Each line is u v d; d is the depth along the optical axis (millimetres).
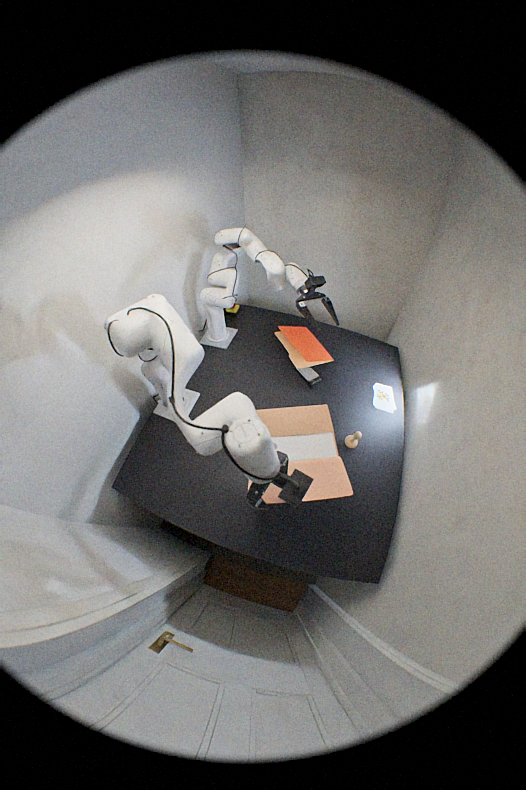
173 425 955
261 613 1009
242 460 347
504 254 216
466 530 333
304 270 1431
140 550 805
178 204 645
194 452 888
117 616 307
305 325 1265
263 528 725
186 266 910
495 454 324
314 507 754
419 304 1011
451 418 598
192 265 949
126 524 1048
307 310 743
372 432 894
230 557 1390
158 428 949
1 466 337
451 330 659
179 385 387
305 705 175
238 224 1167
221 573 1321
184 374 392
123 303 664
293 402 991
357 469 816
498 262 265
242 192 1007
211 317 1057
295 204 1004
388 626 378
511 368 294
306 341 1149
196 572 1099
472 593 175
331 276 1382
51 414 510
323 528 709
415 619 297
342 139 469
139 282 691
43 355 433
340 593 848
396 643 278
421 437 793
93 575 386
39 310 371
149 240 629
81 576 343
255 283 1696
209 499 788
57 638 102
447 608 218
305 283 701
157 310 386
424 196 548
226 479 827
